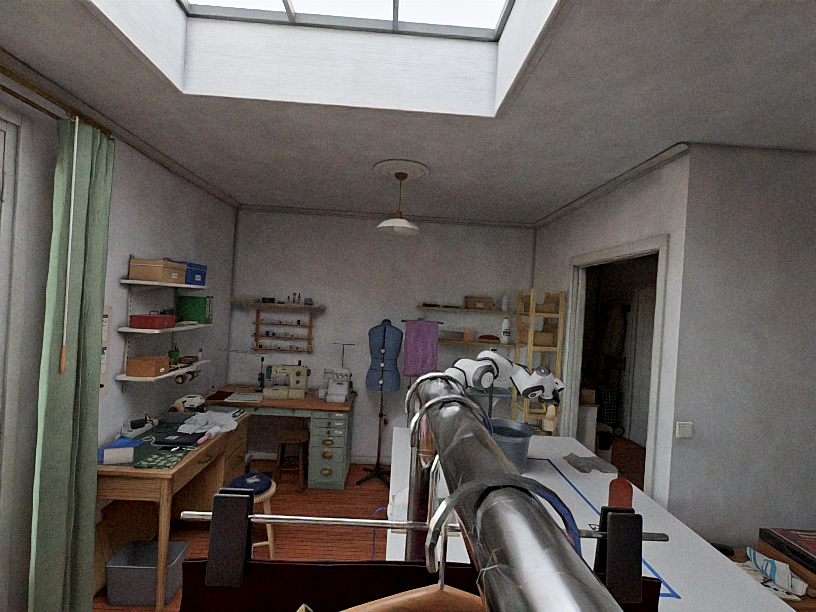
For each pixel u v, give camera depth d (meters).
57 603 1.649
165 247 2.649
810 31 1.129
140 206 2.365
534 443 2.510
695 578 1.289
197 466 2.168
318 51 1.672
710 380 1.889
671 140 1.869
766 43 1.188
